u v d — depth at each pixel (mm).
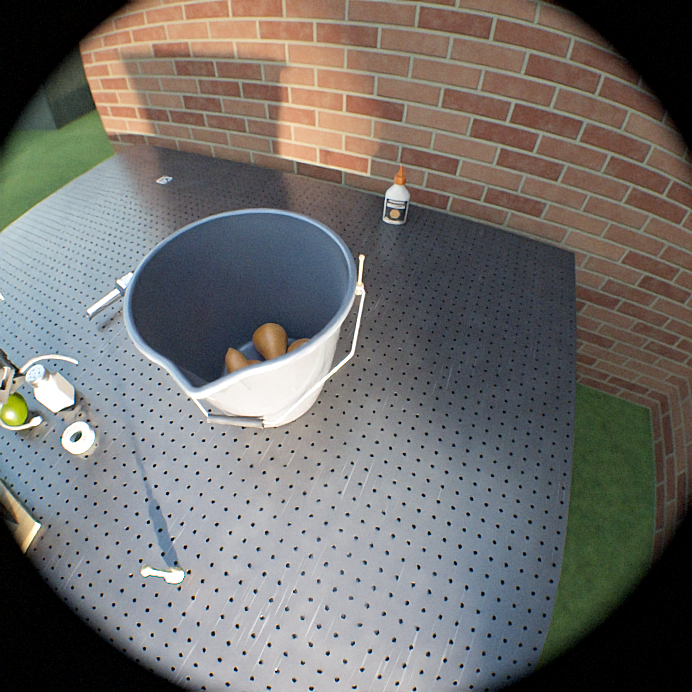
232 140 1304
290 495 528
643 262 998
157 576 445
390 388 652
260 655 393
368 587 451
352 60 934
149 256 462
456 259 895
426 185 1138
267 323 656
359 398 637
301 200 1055
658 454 1251
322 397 637
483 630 414
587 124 810
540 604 430
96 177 1165
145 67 1183
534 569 461
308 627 418
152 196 1068
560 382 666
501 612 427
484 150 980
